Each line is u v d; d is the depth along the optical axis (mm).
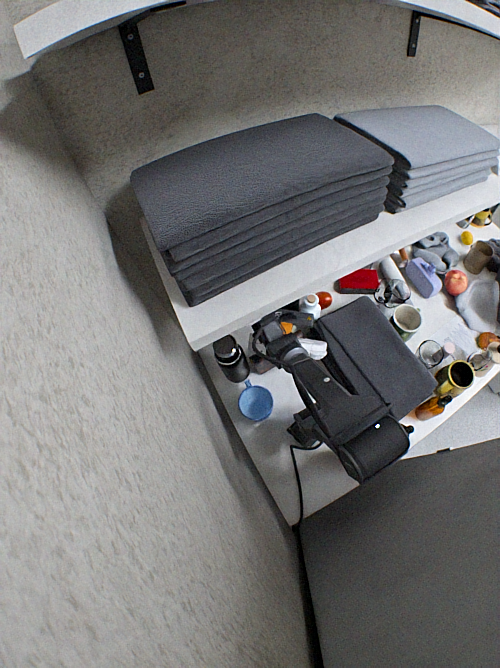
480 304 848
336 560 426
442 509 369
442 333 846
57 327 151
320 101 460
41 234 169
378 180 367
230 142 369
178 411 352
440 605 162
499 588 130
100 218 402
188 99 359
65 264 200
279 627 189
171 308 752
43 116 232
